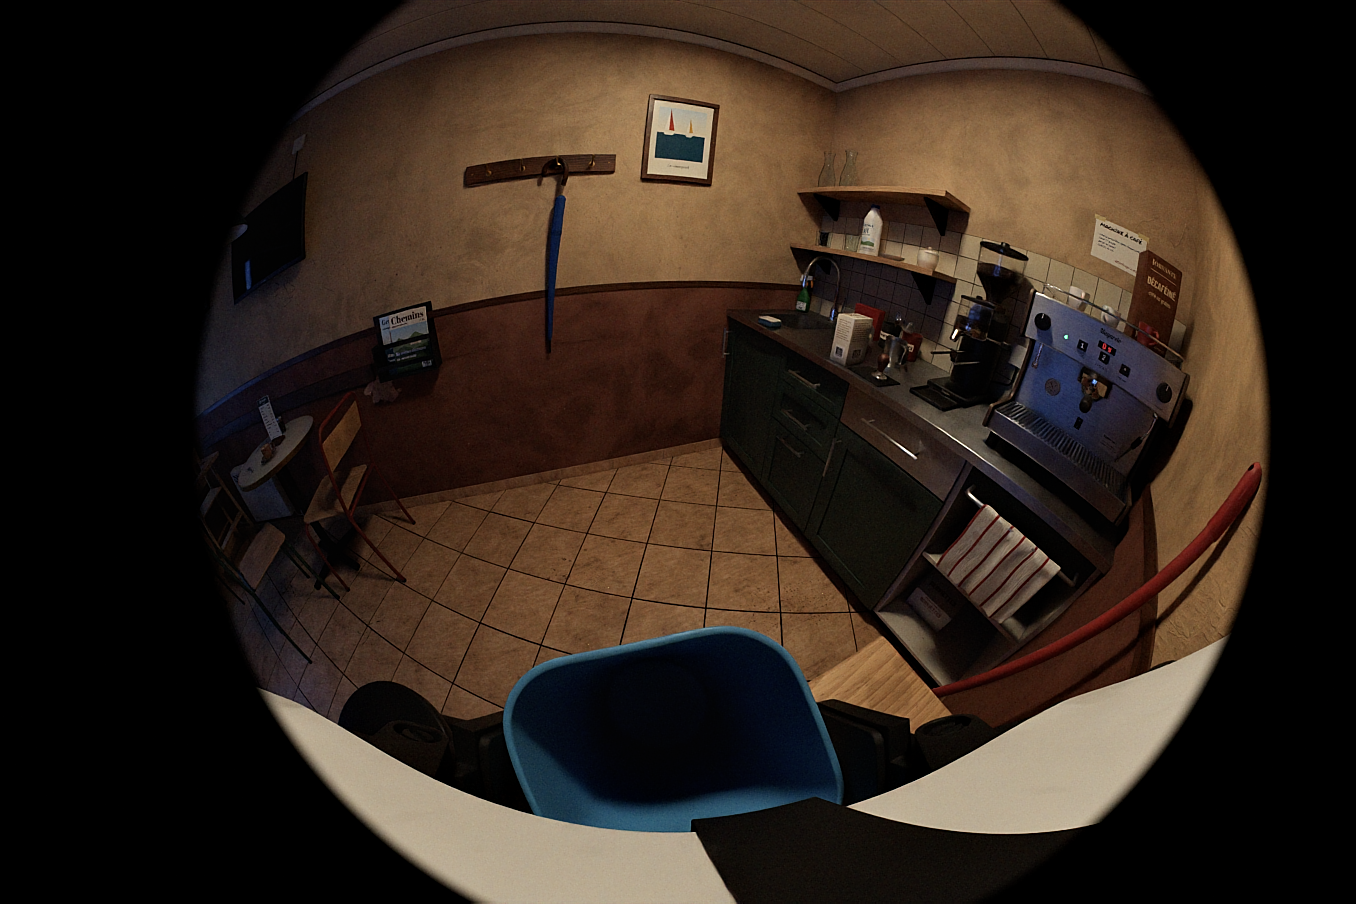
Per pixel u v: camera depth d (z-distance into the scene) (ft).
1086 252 1.886
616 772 0.225
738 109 3.777
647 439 6.328
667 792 0.210
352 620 2.181
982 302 2.566
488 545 4.256
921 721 0.527
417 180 2.291
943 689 1.340
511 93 2.275
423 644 2.542
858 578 3.904
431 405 3.984
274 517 2.047
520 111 2.525
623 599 3.986
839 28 2.106
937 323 4.063
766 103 3.847
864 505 3.687
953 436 2.485
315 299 1.998
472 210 3.018
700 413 6.593
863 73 3.228
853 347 3.585
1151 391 1.002
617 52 2.515
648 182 3.992
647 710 0.366
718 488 6.144
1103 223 1.531
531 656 2.998
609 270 4.475
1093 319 1.364
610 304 4.751
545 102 2.612
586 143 3.267
